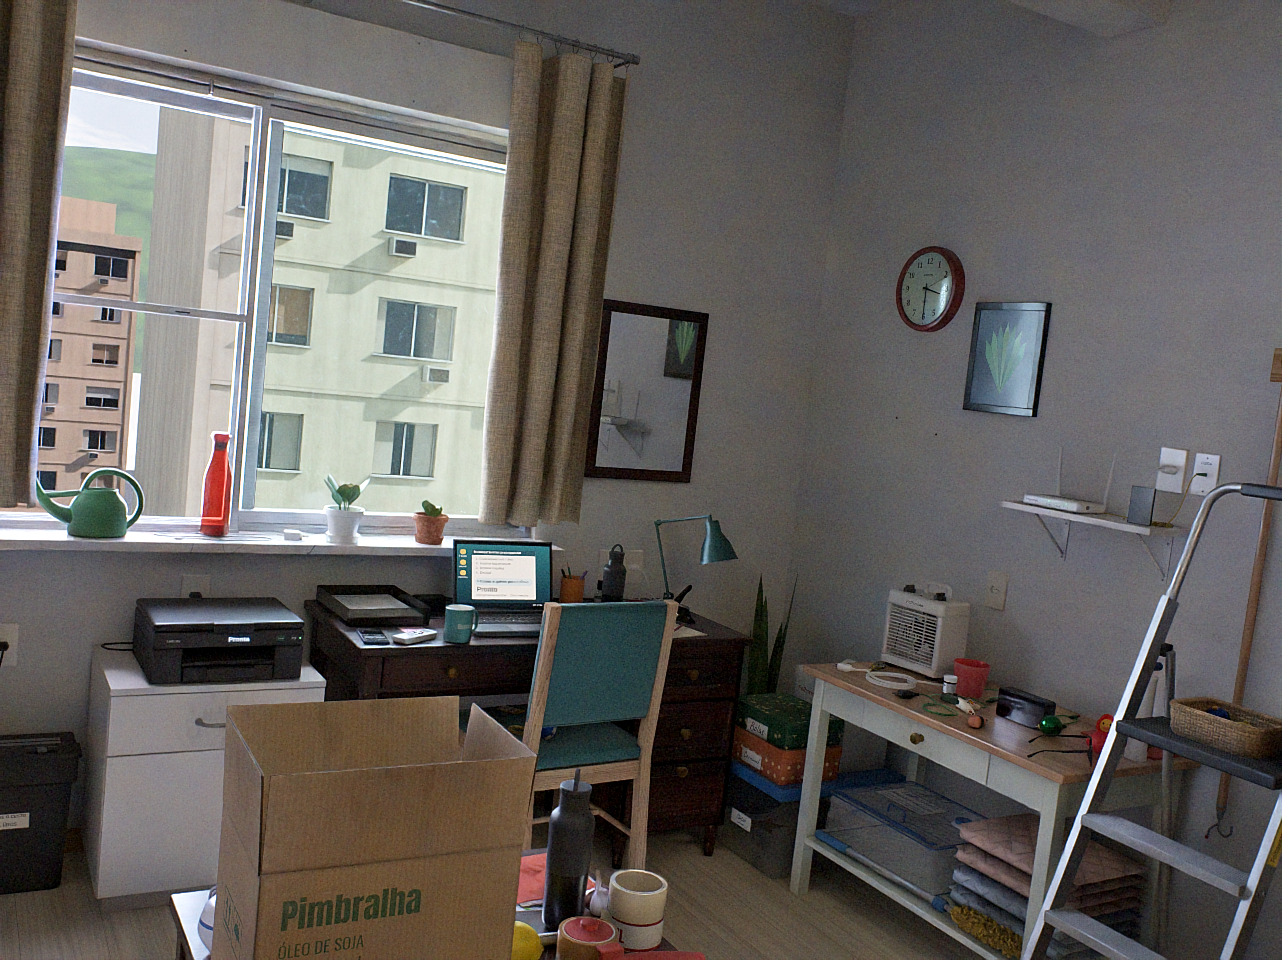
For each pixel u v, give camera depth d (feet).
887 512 13.563
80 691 11.025
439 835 4.862
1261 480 9.719
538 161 12.014
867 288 14.050
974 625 12.339
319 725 5.458
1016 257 12.090
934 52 13.266
